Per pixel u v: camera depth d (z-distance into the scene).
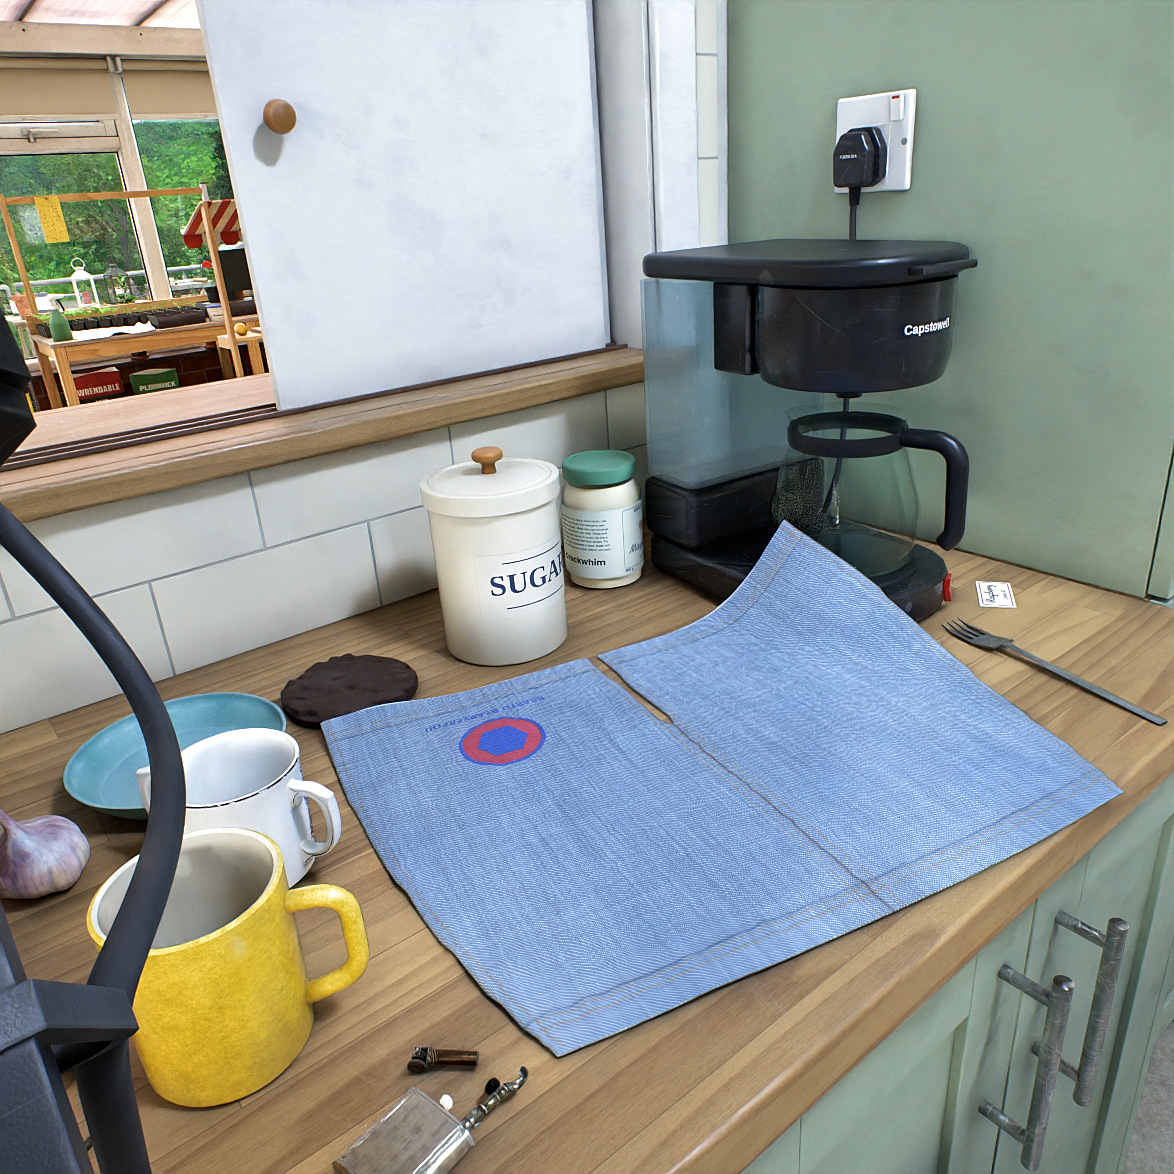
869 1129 0.561
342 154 0.835
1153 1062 1.410
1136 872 0.765
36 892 0.536
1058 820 0.554
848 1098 0.510
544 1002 0.453
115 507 0.741
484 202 0.934
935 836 0.548
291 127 0.774
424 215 0.898
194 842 0.446
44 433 0.857
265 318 0.832
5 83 4.207
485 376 0.981
